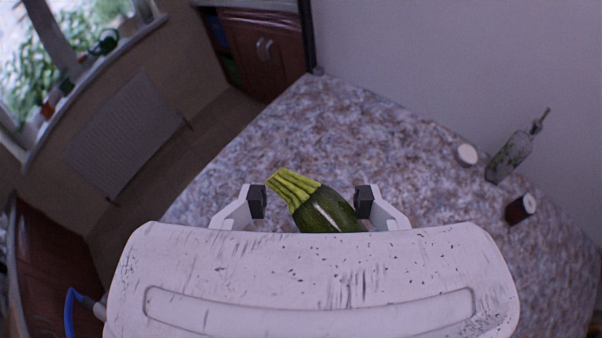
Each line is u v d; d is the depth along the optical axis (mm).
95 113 929
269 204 509
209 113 1763
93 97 912
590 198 232
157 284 73
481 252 81
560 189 340
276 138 610
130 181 1420
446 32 374
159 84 1293
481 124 471
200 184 557
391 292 74
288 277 82
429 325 61
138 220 1289
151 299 68
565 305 186
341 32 566
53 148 753
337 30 568
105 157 1087
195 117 1699
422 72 499
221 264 86
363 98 659
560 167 316
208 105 1747
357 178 520
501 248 367
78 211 1053
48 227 727
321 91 693
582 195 262
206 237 97
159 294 71
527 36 231
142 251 85
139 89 1106
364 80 655
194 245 93
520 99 337
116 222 1290
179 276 78
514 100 352
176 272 79
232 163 581
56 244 725
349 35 558
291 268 86
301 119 637
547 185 381
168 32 1133
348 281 80
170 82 1359
